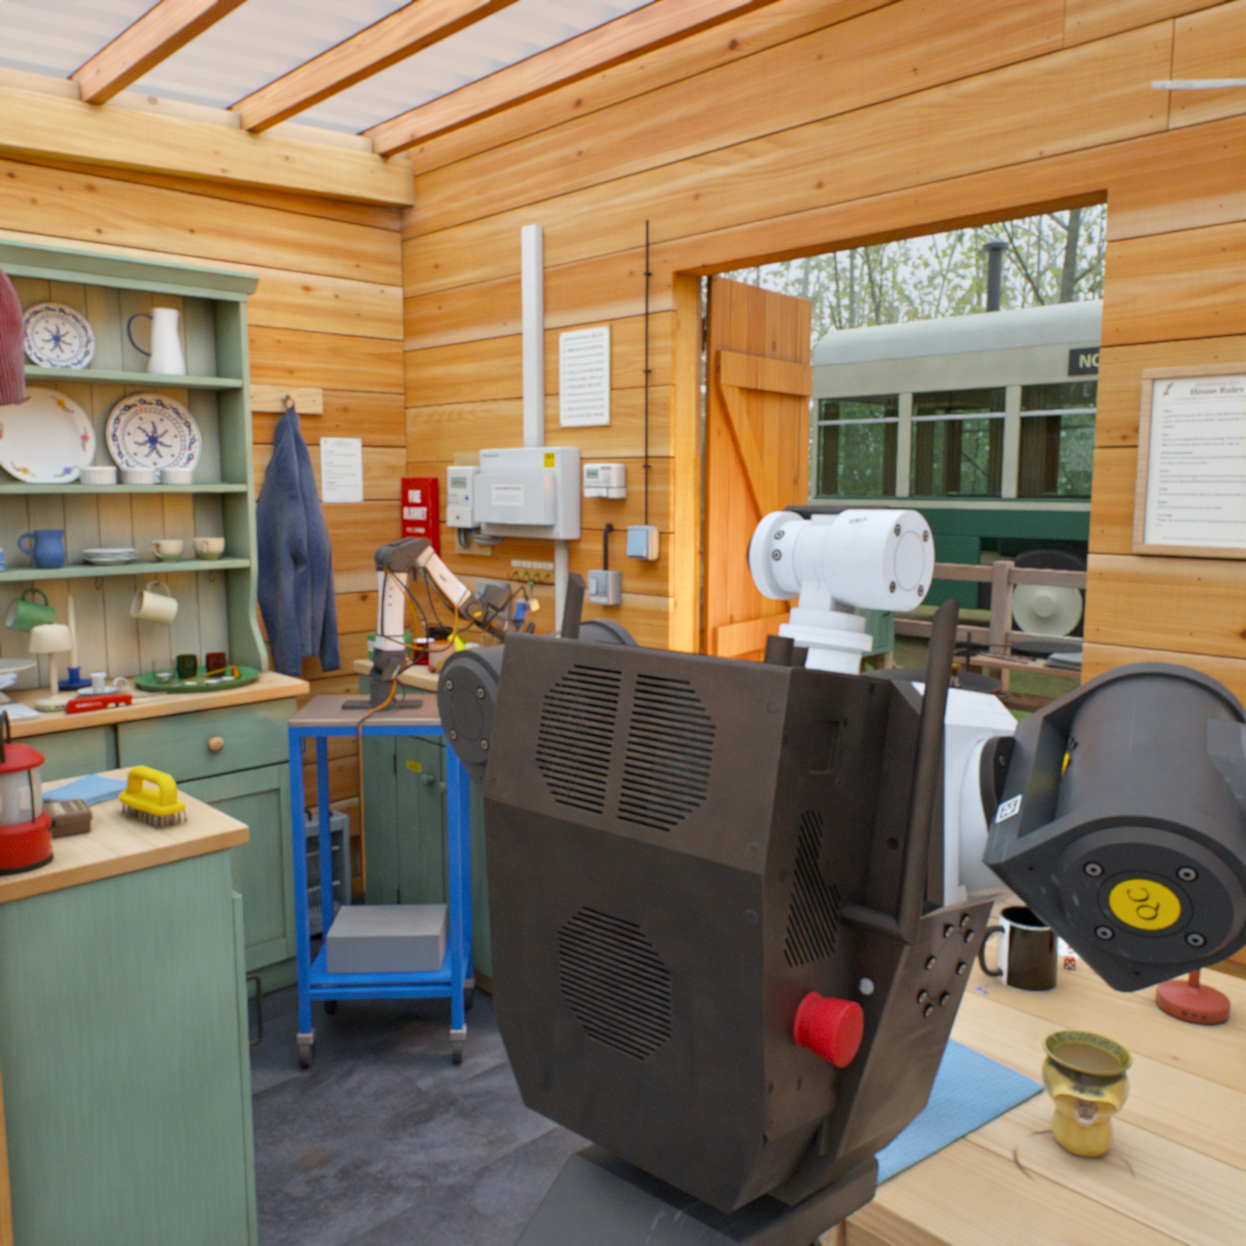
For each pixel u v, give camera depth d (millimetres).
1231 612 1881
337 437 3518
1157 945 516
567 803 692
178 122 3000
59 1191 1617
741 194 2575
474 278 3351
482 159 3270
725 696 536
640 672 572
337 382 3501
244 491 3138
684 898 545
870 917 567
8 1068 1551
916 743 589
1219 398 1859
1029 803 573
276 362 3350
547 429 3160
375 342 3584
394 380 3647
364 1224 2123
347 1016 2946
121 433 3010
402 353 3660
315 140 3318
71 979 1601
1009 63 2080
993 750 607
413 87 3150
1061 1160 1135
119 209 2991
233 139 3111
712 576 2970
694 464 2883
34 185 2839
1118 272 1968
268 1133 2419
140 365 3050
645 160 2787
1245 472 1840
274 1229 2109
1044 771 600
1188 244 1880
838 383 9772
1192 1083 1280
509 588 3342
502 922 640
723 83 2583
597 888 584
